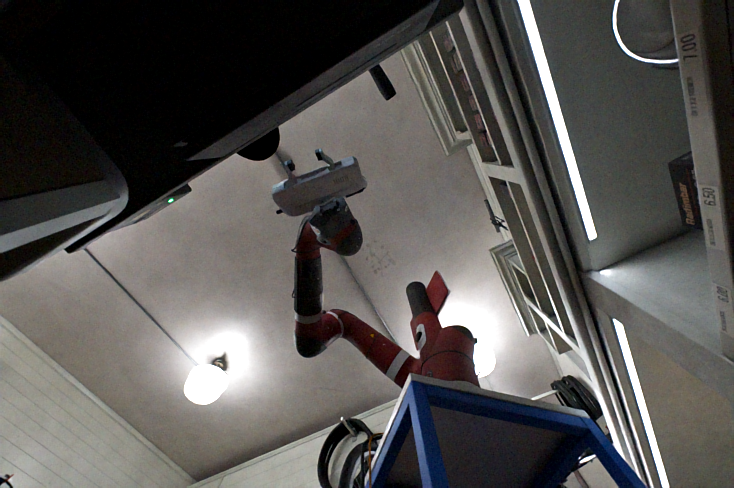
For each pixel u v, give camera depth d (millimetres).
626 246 565
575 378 2806
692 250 513
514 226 1752
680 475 807
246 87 319
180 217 2731
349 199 2697
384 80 712
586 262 545
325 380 3441
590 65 457
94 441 3279
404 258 2913
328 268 2937
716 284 302
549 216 535
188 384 2890
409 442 509
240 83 318
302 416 3636
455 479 546
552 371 3449
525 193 545
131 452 3537
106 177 300
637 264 546
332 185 600
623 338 632
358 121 2467
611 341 609
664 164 512
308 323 867
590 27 440
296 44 306
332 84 385
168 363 3318
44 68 403
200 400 2930
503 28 424
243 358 3310
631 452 753
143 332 3167
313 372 3396
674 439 757
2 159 288
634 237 559
